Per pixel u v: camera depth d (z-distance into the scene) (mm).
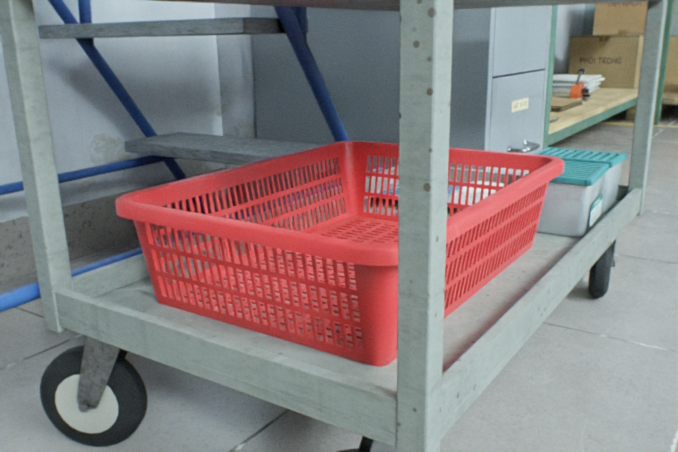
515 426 802
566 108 2451
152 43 1548
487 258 741
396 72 1445
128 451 768
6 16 622
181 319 691
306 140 1627
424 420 465
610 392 873
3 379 938
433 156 412
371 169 1039
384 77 1465
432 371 459
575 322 1087
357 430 505
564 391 878
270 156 1209
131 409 747
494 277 790
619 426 798
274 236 569
